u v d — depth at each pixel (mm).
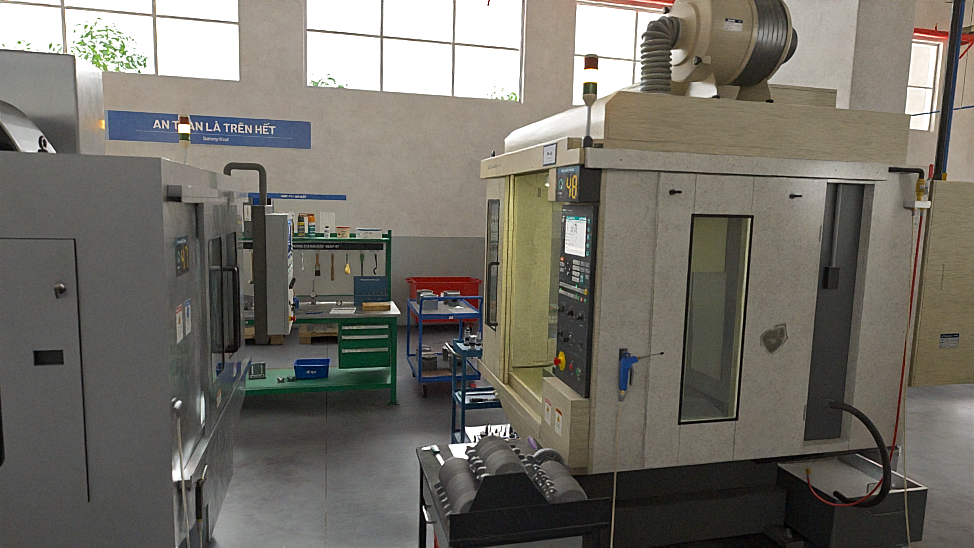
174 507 2115
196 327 2479
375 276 5943
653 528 3190
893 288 2780
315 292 5907
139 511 2078
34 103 2525
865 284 2737
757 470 3419
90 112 2705
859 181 2661
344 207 8770
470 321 8749
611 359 2461
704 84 2753
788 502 3484
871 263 2731
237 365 3337
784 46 2736
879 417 2850
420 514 2590
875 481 3256
